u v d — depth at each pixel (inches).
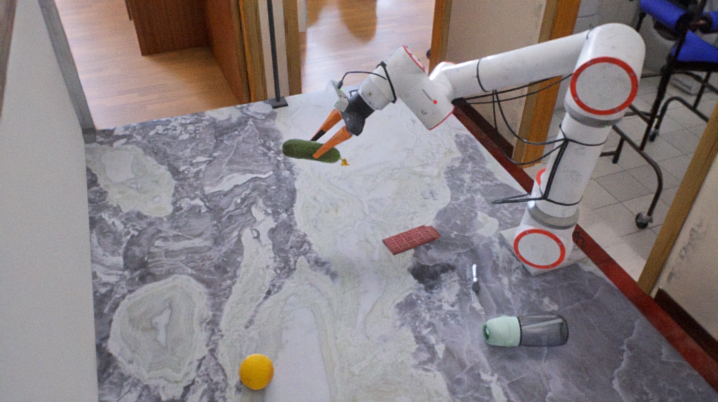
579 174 49.08
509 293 59.04
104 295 58.35
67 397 40.07
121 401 49.55
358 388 50.69
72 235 55.15
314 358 52.96
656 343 54.59
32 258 39.47
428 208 68.89
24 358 32.98
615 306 57.90
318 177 73.20
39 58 59.84
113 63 157.04
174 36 160.59
